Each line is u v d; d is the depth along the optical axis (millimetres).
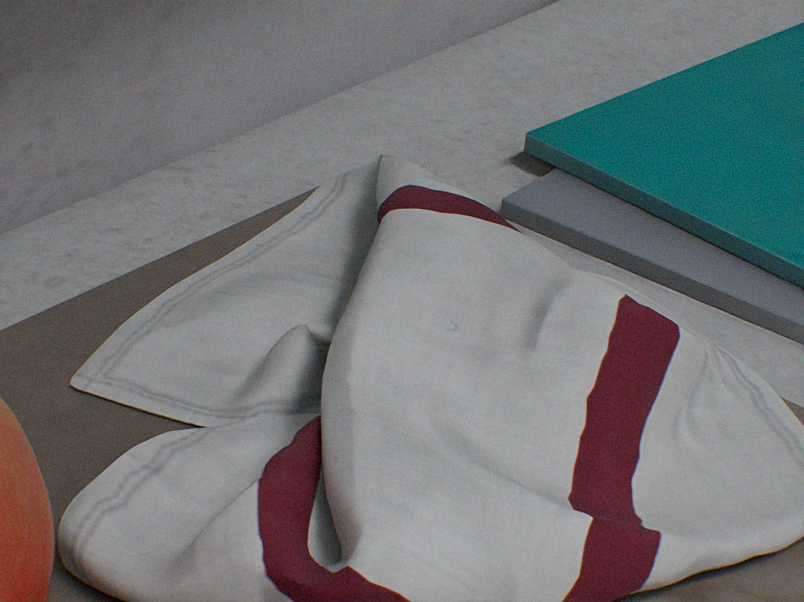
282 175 657
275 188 650
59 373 559
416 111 698
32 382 555
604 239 624
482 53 738
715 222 624
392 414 503
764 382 574
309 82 714
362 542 467
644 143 663
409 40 745
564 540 484
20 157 631
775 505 521
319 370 553
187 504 504
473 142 683
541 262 559
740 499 525
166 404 548
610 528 489
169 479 507
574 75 728
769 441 551
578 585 483
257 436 523
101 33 637
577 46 747
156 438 517
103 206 635
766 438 552
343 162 667
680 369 538
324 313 580
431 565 469
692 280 610
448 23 758
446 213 581
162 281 600
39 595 425
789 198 639
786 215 630
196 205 639
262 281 591
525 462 513
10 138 626
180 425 543
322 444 496
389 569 465
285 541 470
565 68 732
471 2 763
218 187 649
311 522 487
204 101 680
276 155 668
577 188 649
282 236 622
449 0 753
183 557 472
